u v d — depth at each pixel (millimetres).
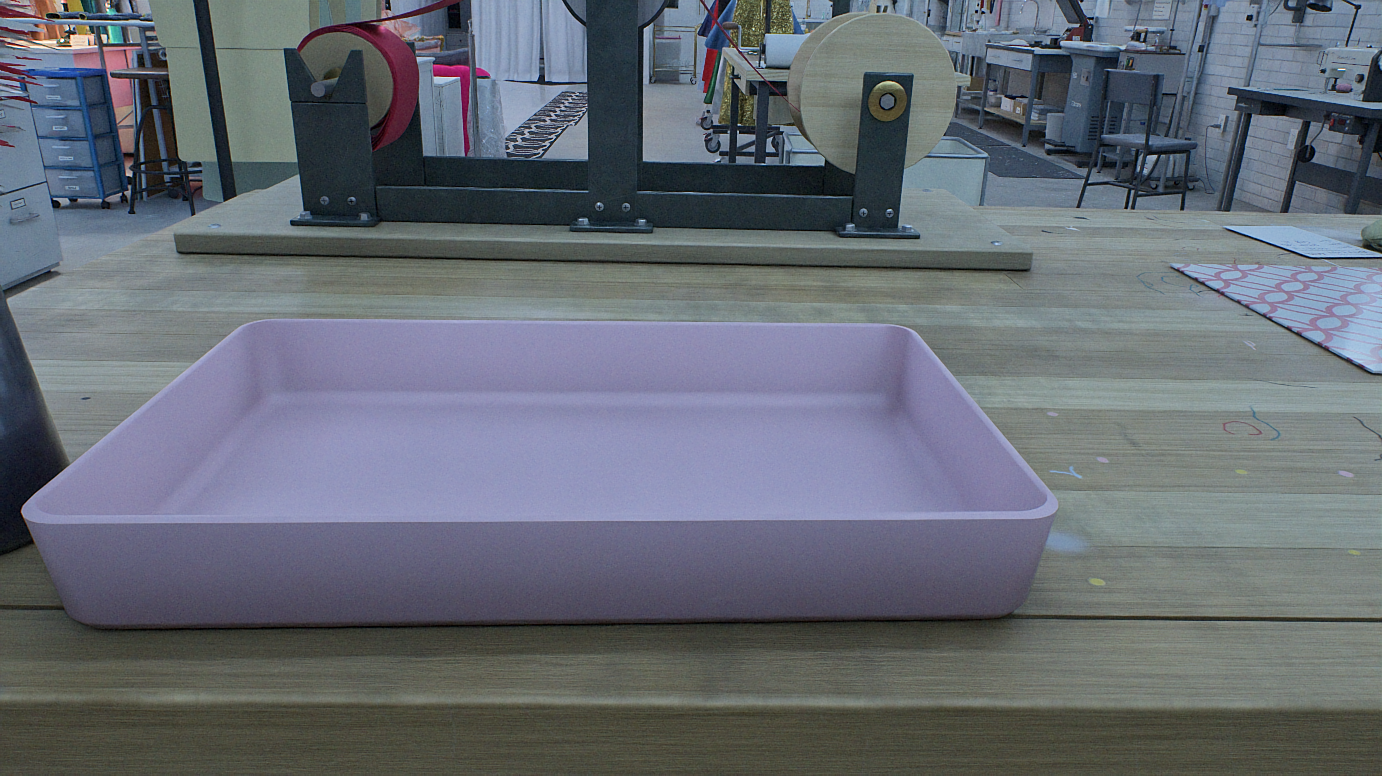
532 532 302
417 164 951
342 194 796
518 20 13675
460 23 16479
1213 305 706
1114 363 582
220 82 2067
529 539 303
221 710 287
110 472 343
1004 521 310
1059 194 6424
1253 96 5190
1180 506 414
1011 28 10788
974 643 321
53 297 647
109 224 4869
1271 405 526
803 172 963
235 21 2027
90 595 303
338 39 791
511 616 316
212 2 2009
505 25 13677
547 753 296
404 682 295
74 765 293
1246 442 479
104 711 286
